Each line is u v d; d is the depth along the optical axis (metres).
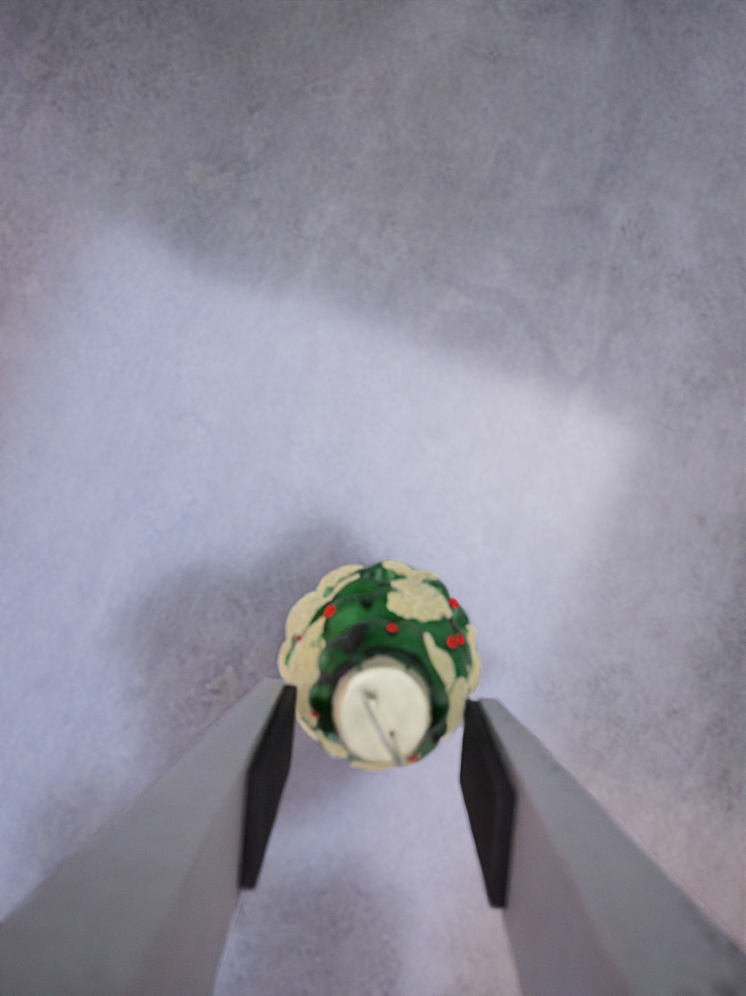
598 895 0.056
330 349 0.152
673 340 0.153
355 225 0.154
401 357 0.152
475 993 0.141
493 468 0.150
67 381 0.150
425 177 0.155
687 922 0.053
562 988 0.058
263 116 0.156
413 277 0.153
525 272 0.154
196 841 0.059
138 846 0.057
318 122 0.156
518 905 0.075
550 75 0.157
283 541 0.148
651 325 0.153
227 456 0.149
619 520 0.149
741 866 0.144
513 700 0.146
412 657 0.098
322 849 0.143
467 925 0.142
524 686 0.146
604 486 0.150
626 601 0.148
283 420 0.150
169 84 0.156
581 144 0.156
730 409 0.152
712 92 0.158
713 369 0.152
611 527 0.149
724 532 0.149
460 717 0.112
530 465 0.150
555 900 0.062
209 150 0.155
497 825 0.080
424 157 0.156
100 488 0.148
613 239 0.154
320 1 0.158
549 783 0.078
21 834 0.142
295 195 0.154
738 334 0.153
